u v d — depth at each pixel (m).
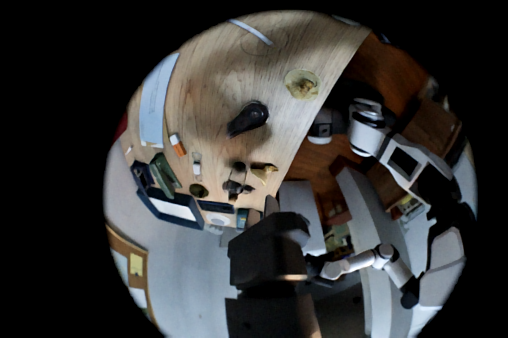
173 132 0.134
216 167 0.245
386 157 0.284
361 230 0.799
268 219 0.112
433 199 0.156
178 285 0.394
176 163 0.199
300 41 0.054
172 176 0.218
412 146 0.184
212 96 0.114
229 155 0.227
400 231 0.873
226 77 0.094
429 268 0.104
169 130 0.125
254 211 0.191
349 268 0.367
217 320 0.504
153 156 0.147
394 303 0.325
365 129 0.299
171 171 0.206
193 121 0.138
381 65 0.259
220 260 1.006
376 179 0.982
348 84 0.435
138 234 0.170
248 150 0.226
